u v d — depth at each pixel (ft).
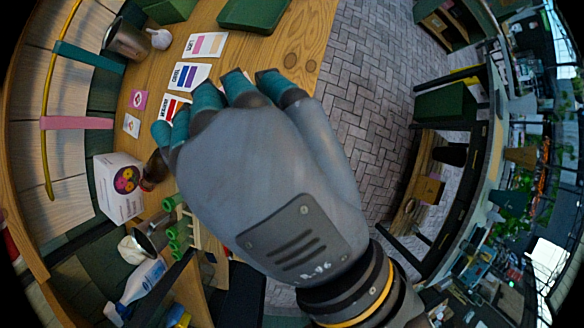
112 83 0.510
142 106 0.674
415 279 6.277
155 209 0.829
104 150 0.593
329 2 0.682
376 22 3.275
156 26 0.552
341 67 3.541
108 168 0.445
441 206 5.011
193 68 0.690
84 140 0.367
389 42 3.450
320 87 3.592
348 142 3.919
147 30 0.390
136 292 0.433
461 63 3.789
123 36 0.313
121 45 0.342
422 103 3.520
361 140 3.944
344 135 3.874
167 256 0.917
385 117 3.896
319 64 0.778
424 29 3.370
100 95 0.431
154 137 0.197
